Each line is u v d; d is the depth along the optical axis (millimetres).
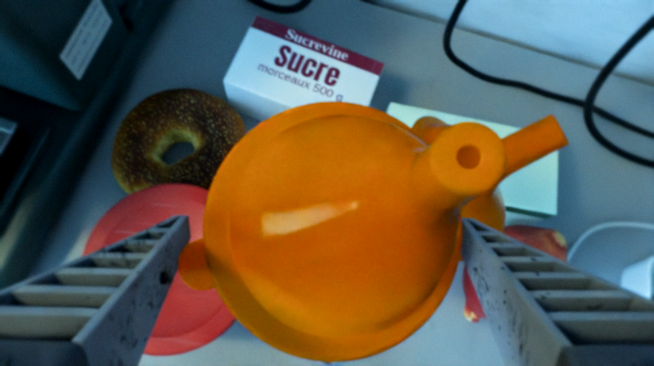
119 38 351
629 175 422
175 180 356
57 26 278
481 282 117
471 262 126
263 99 359
